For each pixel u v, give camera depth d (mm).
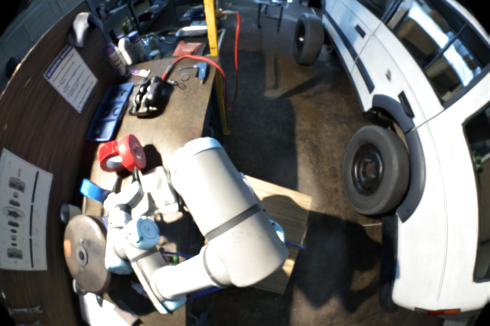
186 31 1005
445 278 261
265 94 1838
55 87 348
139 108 634
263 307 1162
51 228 372
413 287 444
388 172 900
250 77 1922
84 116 577
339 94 1914
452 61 494
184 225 536
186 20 1709
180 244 514
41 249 283
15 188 196
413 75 576
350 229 1390
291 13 2741
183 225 535
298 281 1243
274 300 1185
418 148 605
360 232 1378
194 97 701
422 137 580
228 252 158
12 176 183
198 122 660
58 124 418
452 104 347
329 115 1787
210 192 172
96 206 533
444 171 430
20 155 224
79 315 336
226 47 2135
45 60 237
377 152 1092
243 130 1677
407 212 656
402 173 827
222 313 1133
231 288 1218
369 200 1089
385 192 917
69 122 484
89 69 523
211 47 754
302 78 1962
